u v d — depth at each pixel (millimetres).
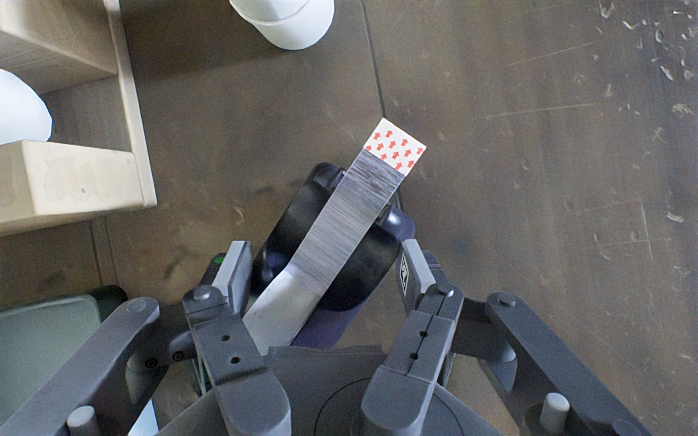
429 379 92
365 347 112
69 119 220
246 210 219
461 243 202
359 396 95
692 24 183
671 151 186
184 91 222
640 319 191
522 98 195
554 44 192
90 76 209
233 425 77
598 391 96
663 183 187
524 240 198
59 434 85
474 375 204
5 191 155
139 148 219
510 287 200
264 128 216
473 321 128
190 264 225
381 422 79
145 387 120
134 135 217
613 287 192
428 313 123
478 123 199
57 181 163
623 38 187
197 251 224
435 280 150
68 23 185
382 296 210
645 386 192
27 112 173
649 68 186
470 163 200
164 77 223
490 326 127
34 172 154
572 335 196
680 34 184
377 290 210
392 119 205
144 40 224
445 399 94
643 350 192
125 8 225
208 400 93
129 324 116
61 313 236
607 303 193
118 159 201
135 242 230
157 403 232
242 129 217
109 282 234
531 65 194
